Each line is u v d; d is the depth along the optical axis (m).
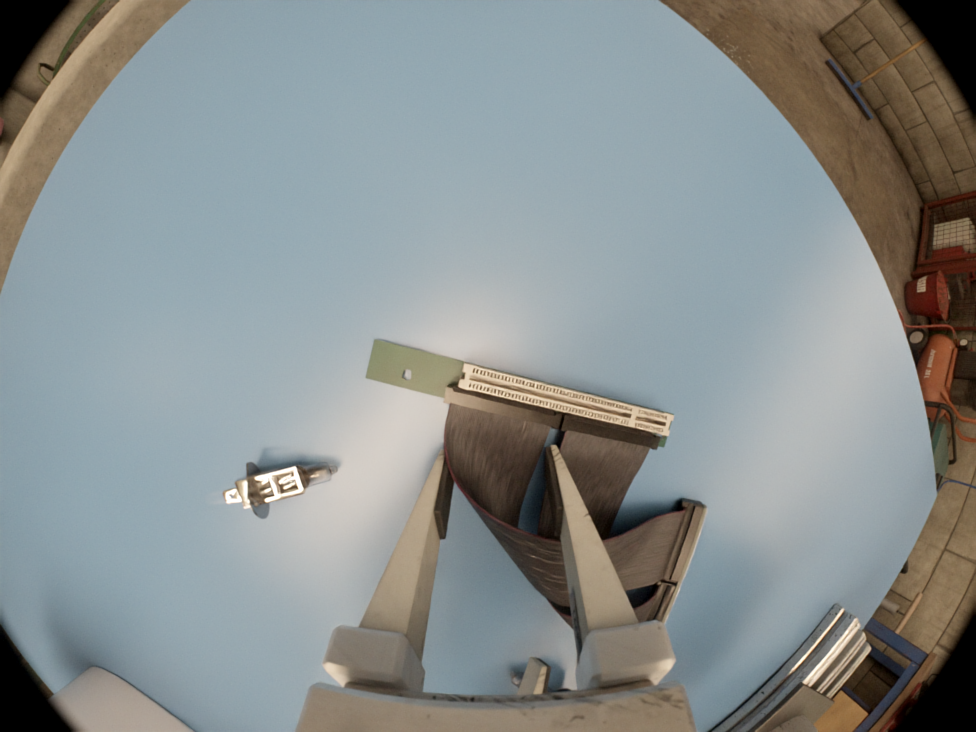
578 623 0.072
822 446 0.157
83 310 0.123
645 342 0.145
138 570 0.131
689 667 0.159
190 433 0.132
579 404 0.135
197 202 0.127
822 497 0.160
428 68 0.132
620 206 0.141
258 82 0.126
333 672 0.052
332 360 0.136
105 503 0.128
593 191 0.140
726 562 0.155
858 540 0.168
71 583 0.125
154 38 0.114
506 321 0.140
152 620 0.133
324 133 0.131
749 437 0.151
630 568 0.132
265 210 0.131
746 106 0.144
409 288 0.137
